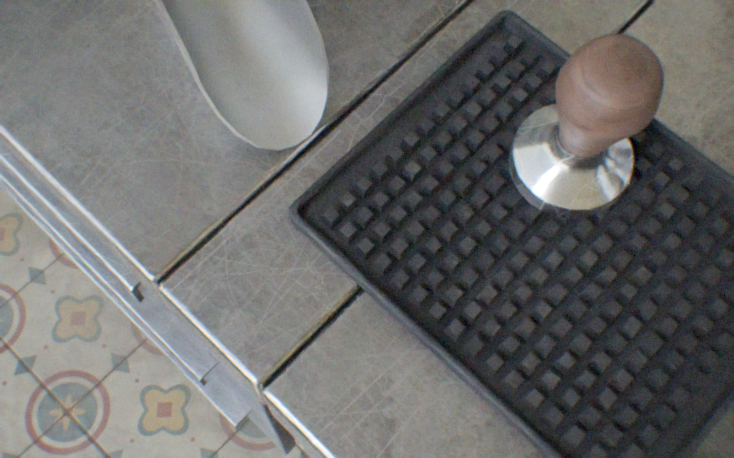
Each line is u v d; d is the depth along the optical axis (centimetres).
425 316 38.2
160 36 44.2
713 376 37.3
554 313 38.3
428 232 39.8
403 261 39.2
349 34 44.3
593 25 44.6
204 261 39.5
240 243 39.8
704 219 40.1
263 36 43.7
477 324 38.1
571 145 36.5
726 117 42.5
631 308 38.4
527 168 38.8
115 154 41.6
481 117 42.1
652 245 39.6
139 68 43.5
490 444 36.4
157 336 68.5
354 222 40.0
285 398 37.1
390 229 39.1
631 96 32.0
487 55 43.5
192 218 40.3
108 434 124.7
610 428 35.7
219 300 38.8
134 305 69.4
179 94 42.9
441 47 44.0
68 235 71.7
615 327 38.1
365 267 39.1
